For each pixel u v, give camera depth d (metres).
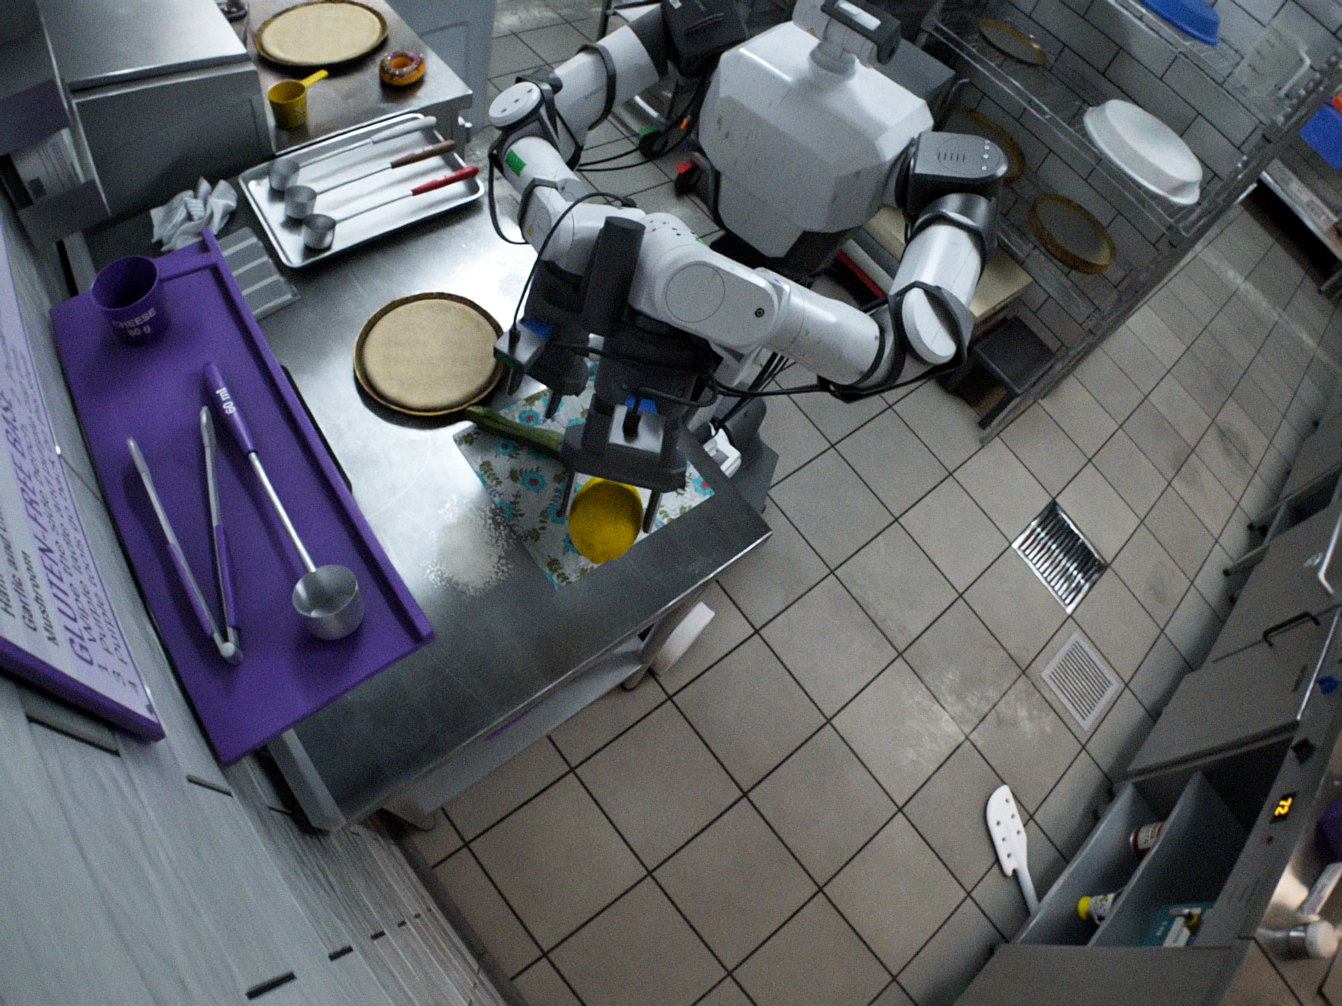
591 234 0.773
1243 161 1.389
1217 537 2.540
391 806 0.995
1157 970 1.020
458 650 0.875
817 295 0.665
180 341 0.688
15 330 0.469
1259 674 1.608
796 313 0.641
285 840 0.592
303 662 0.575
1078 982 1.160
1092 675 2.105
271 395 0.684
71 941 0.195
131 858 0.285
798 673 1.917
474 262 1.173
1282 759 1.344
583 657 0.907
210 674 0.550
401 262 1.141
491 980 1.330
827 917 1.623
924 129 0.875
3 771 0.216
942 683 1.991
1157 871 1.404
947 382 2.511
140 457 0.600
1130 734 2.037
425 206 1.207
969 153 0.813
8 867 0.185
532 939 1.472
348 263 1.118
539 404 1.067
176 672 0.567
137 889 0.271
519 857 1.552
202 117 1.048
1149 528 2.467
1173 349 3.056
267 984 0.346
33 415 0.434
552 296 0.817
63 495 0.429
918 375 0.712
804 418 2.329
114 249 1.033
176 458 0.629
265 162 1.240
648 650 1.509
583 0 3.352
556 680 0.885
